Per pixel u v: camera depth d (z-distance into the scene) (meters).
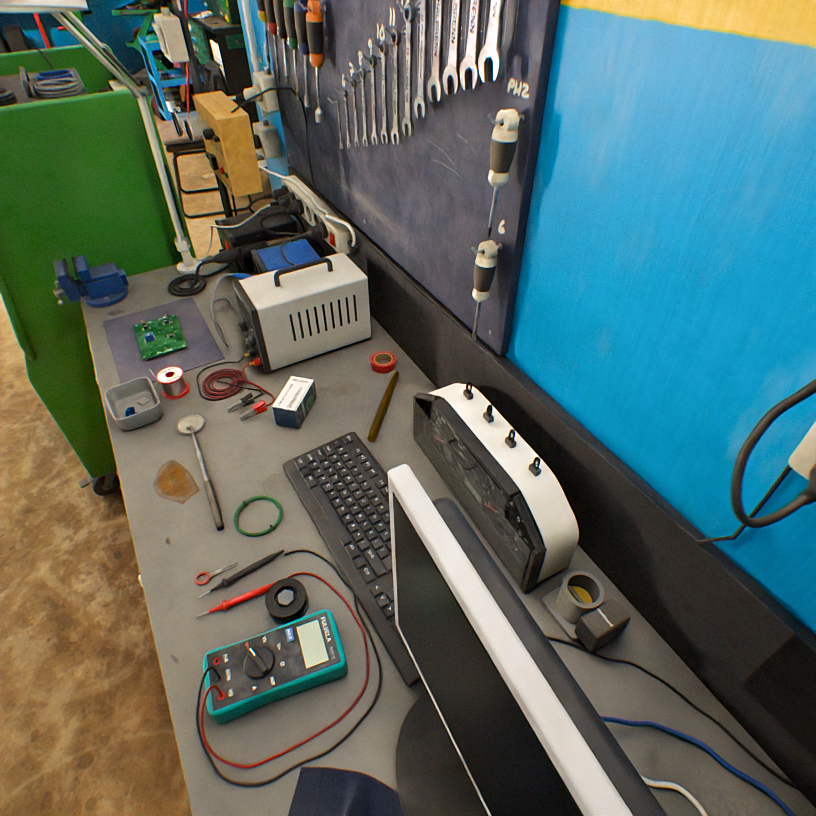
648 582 0.751
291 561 0.865
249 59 1.581
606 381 0.719
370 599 0.800
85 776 1.435
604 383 0.724
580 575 0.776
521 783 0.415
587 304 0.701
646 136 0.545
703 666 0.710
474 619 0.398
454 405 0.888
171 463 1.017
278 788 0.647
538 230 0.735
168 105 5.097
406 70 0.812
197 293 1.444
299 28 1.062
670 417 0.643
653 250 0.584
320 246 1.471
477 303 0.844
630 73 0.537
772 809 0.625
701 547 0.642
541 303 0.783
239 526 0.914
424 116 0.807
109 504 2.072
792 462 0.472
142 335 1.297
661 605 0.743
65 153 1.360
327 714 0.704
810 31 0.399
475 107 0.734
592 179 0.624
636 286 0.621
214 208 3.981
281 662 0.717
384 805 0.633
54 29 6.296
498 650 0.379
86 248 1.513
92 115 1.340
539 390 0.844
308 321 1.159
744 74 0.447
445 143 0.825
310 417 1.099
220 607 0.802
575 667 0.742
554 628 0.781
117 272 1.388
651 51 0.510
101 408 1.831
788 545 0.562
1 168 1.316
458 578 0.418
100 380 1.193
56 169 1.371
